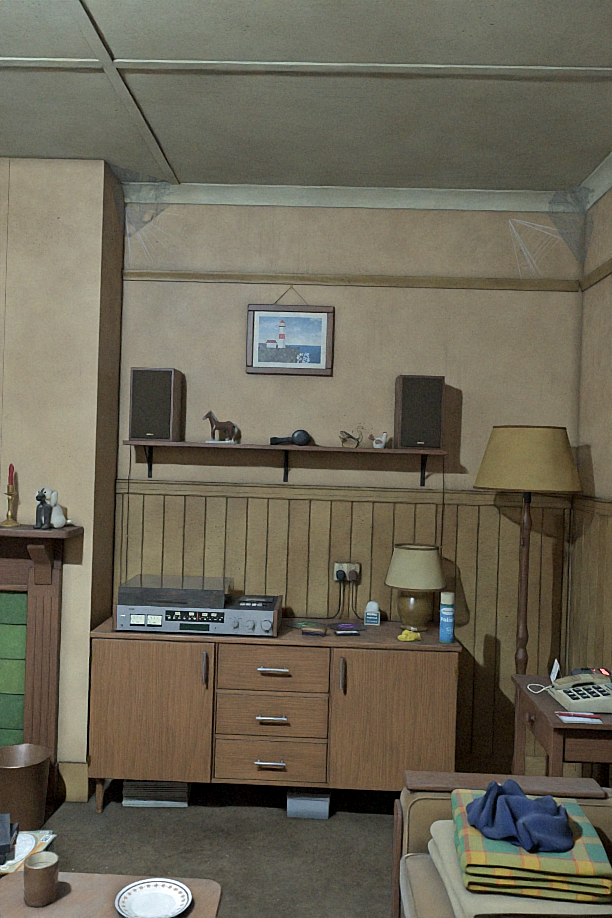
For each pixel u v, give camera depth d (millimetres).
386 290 3720
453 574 3704
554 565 3690
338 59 2483
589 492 3506
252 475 3742
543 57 2431
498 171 3399
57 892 1886
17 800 3067
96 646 3259
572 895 1809
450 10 2193
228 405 3744
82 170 3408
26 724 3380
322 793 3325
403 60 2476
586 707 2597
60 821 3228
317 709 3253
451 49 2401
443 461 3709
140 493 3741
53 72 2629
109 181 3493
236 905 2668
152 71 2600
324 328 3720
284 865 2938
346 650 3228
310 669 3253
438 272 3712
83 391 3412
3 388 3422
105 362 3521
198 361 3748
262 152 3269
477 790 2217
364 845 3108
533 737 3696
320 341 3721
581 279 3641
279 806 3429
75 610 3417
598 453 3406
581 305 3693
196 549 3740
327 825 3267
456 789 2222
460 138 3063
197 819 3283
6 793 3058
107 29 2349
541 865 1821
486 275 3705
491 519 3697
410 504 3708
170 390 3557
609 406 3291
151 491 3739
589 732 2542
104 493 3571
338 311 3727
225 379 3744
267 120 2954
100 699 3260
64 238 3411
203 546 3739
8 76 2667
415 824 2275
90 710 3261
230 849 3044
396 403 3628
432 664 3218
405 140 3099
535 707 2686
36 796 3114
